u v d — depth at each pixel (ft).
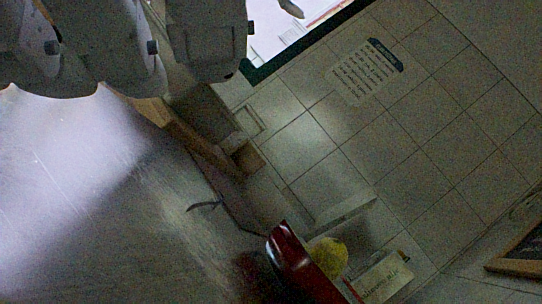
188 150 2.550
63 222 0.667
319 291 2.221
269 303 1.677
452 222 4.321
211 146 3.549
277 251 2.339
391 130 4.699
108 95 1.602
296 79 5.038
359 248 4.393
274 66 5.128
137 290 0.751
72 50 0.196
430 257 4.256
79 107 1.161
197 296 1.016
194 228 1.461
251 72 5.160
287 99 4.984
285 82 5.047
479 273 3.193
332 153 4.724
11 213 0.541
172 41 0.205
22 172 0.641
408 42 4.972
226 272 1.432
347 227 4.473
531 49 4.722
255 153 4.747
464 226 4.289
